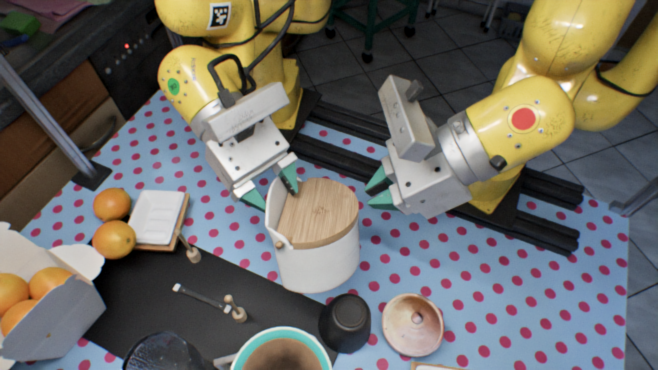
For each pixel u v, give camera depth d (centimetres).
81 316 60.7
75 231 75.3
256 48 69.6
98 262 63.1
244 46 49.9
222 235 74.9
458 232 75.2
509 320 66.0
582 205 78.5
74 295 55.4
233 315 63.7
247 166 45.5
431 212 43.5
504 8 228.6
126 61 111.0
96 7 102.2
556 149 186.4
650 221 164.7
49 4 103.0
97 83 104.8
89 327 65.0
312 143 82.4
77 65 95.4
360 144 87.3
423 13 247.7
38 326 51.4
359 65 219.9
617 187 174.4
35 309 48.5
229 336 64.3
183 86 45.2
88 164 78.8
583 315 66.3
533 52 36.8
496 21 243.3
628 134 191.8
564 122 35.0
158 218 74.3
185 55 45.0
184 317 66.0
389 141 44.7
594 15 32.3
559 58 34.8
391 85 37.2
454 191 40.6
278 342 46.6
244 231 75.3
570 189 76.5
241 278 69.8
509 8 234.5
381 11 248.9
